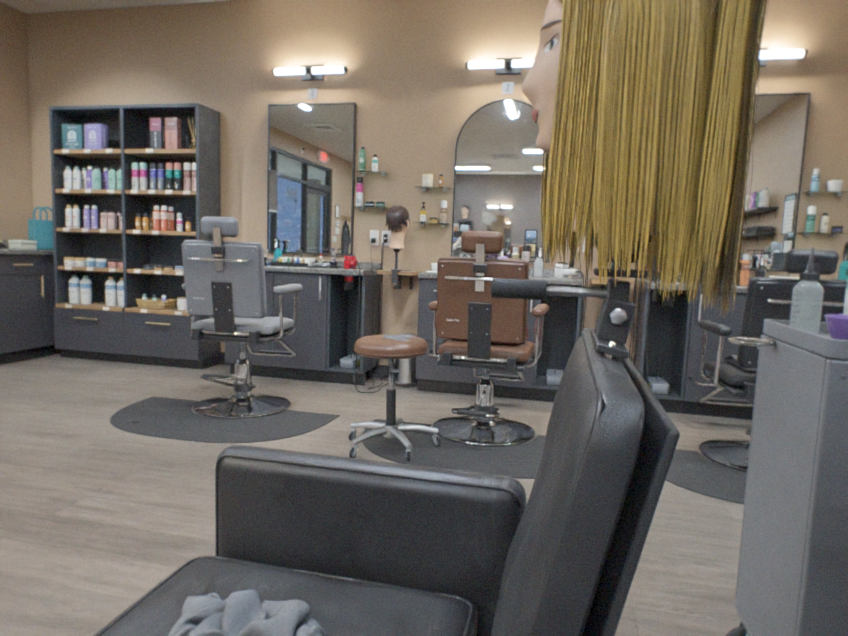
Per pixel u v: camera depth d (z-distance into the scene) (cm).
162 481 247.6
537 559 48.4
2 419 324.6
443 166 441.8
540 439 321.8
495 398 413.7
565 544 44.1
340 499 101.0
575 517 43.7
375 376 469.4
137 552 189.9
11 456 269.8
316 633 77.1
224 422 331.7
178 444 294.3
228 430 317.7
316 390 418.1
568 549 44.0
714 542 211.1
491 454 294.5
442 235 447.1
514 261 293.5
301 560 103.6
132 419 331.2
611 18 52.9
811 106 384.5
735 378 285.0
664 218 54.3
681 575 187.9
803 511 112.3
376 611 87.4
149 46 486.0
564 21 56.0
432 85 437.7
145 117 488.9
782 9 382.8
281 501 103.4
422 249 451.6
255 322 347.9
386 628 83.3
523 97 424.1
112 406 358.3
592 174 55.6
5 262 456.7
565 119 56.5
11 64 498.6
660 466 43.3
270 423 333.2
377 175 453.8
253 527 105.0
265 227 478.8
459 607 91.4
